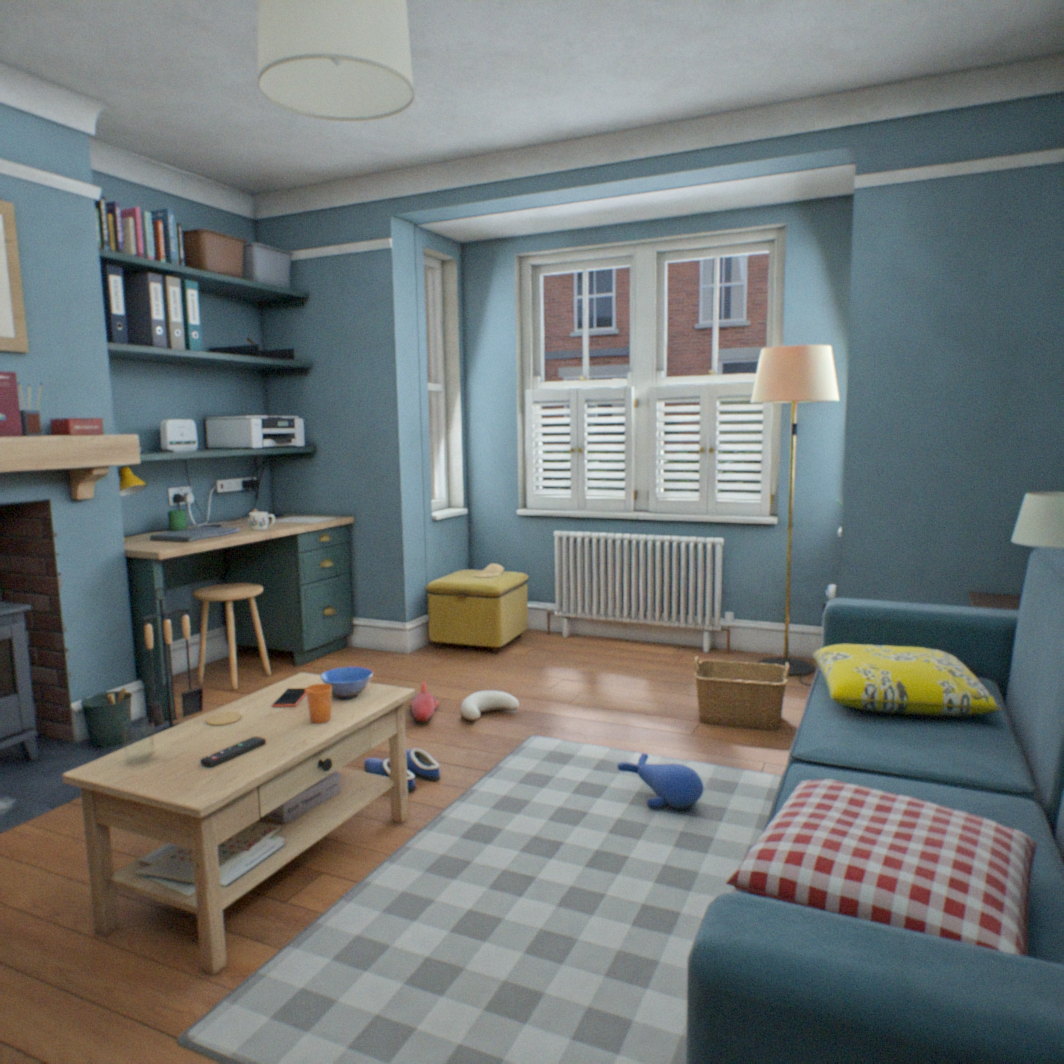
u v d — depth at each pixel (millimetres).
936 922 1099
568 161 3615
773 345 4117
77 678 3162
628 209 4017
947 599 3219
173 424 3795
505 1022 1646
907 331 3151
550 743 3082
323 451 4433
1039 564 2161
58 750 3073
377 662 4199
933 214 3060
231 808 1841
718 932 948
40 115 2917
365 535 4390
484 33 2559
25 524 3110
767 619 4245
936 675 2090
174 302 3561
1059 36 2639
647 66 2814
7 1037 1634
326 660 4249
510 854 2290
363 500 4364
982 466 3105
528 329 4674
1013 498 3076
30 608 2916
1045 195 2906
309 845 2129
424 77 2875
